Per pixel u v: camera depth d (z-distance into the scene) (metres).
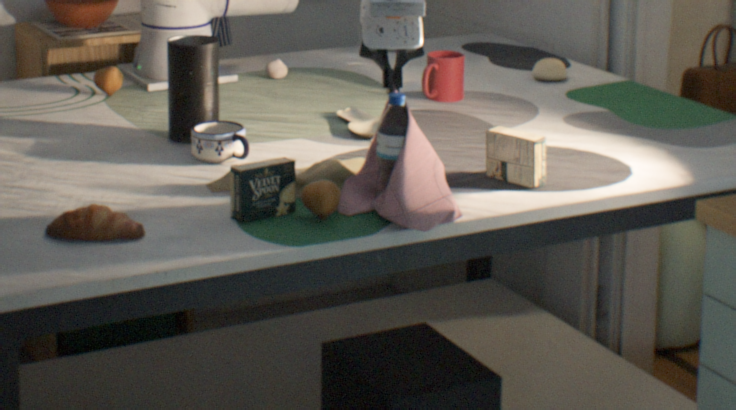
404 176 2.278
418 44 2.365
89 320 2.083
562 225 2.429
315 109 3.014
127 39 3.664
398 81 2.352
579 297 3.676
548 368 3.310
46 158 2.661
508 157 2.512
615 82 3.255
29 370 3.293
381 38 2.359
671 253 3.890
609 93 3.155
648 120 2.934
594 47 3.559
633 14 3.546
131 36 3.667
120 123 2.902
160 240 2.231
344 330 3.519
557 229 2.426
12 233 2.261
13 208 2.380
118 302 2.098
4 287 2.040
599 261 3.709
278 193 2.337
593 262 3.657
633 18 3.548
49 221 2.317
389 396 2.736
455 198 2.437
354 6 4.247
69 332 3.756
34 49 3.637
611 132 2.845
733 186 2.569
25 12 3.841
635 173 2.578
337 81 3.258
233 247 2.201
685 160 2.658
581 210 2.428
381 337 3.004
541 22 3.699
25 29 3.738
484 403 2.814
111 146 2.740
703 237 3.928
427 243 2.316
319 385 3.221
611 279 3.667
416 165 2.296
